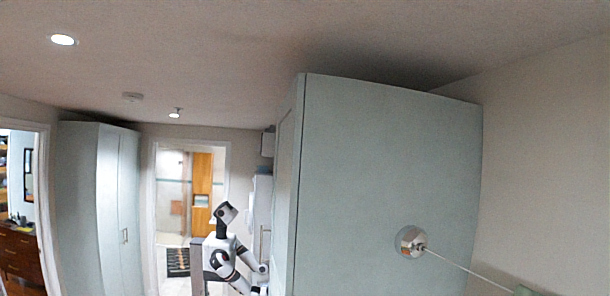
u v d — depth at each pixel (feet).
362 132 2.045
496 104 2.175
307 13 1.696
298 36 2.074
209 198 18.359
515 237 1.857
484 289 2.088
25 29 1.334
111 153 6.635
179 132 9.241
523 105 1.862
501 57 1.918
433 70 2.533
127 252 7.644
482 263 2.184
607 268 0.960
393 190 2.110
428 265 2.206
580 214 1.276
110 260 6.390
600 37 1.042
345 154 2.015
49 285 4.780
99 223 5.894
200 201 18.324
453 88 2.800
